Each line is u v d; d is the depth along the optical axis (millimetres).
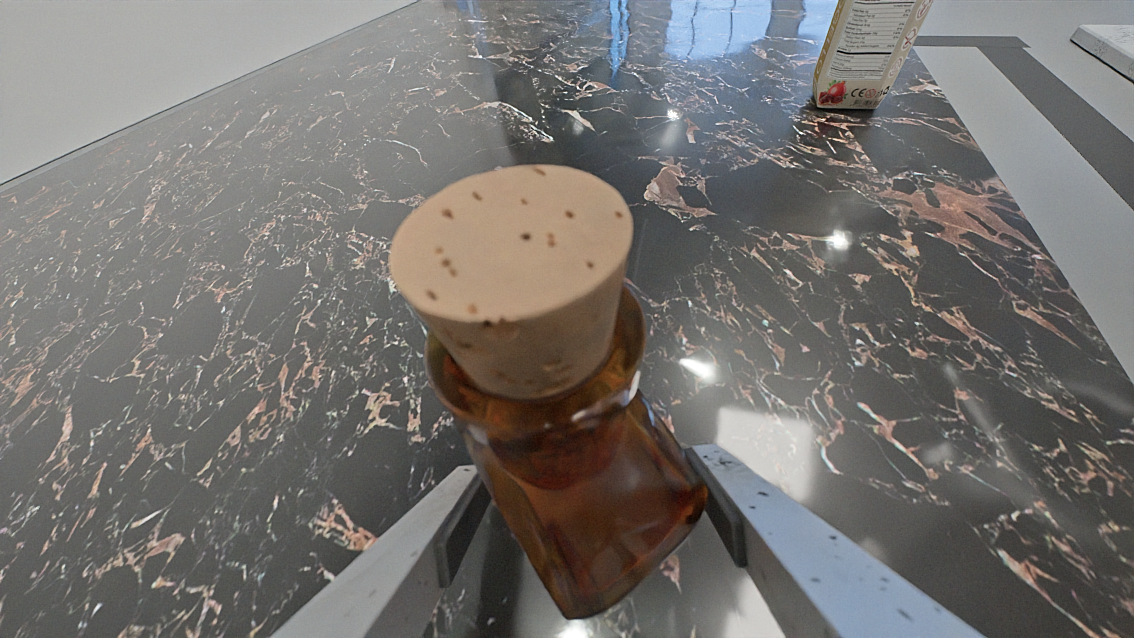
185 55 443
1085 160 207
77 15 362
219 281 209
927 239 177
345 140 320
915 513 107
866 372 136
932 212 189
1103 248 165
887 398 129
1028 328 141
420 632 58
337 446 137
